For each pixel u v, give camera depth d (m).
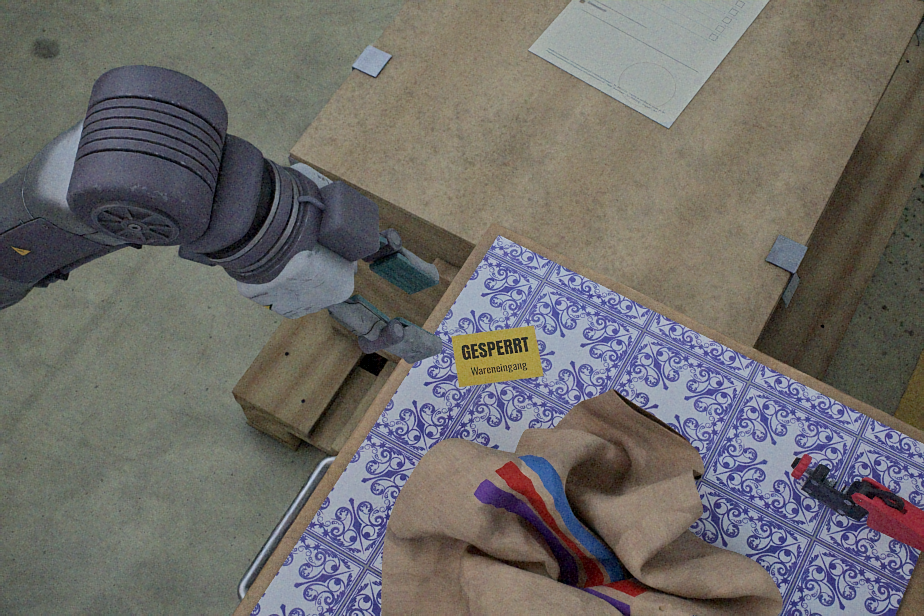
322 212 0.615
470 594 0.690
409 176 1.358
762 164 1.362
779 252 1.304
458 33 1.457
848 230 1.899
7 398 1.927
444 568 0.728
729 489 0.754
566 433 0.718
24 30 2.294
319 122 1.395
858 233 1.897
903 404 1.910
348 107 1.405
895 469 0.760
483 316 0.814
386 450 0.768
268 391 1.774
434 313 0.820
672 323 0.811
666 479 0.681
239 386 1.778
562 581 0.716
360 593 0.725
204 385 1.936
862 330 1.974
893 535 0.719
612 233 1.320
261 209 0.589
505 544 0.672
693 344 0.803
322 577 0.729
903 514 0.703
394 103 1.407
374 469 0.762
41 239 0.611
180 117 0.544
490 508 0.665
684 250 1.309
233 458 1.875
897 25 1.458
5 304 0.704
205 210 0.551
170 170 0.533
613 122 1.392
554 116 1.397
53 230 0.595
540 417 0.779
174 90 0.545
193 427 1.901
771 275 1.293
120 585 1.781
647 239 1.316
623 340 0.805
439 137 1.384
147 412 1.914
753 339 1.256
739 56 1.437
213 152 0.561
